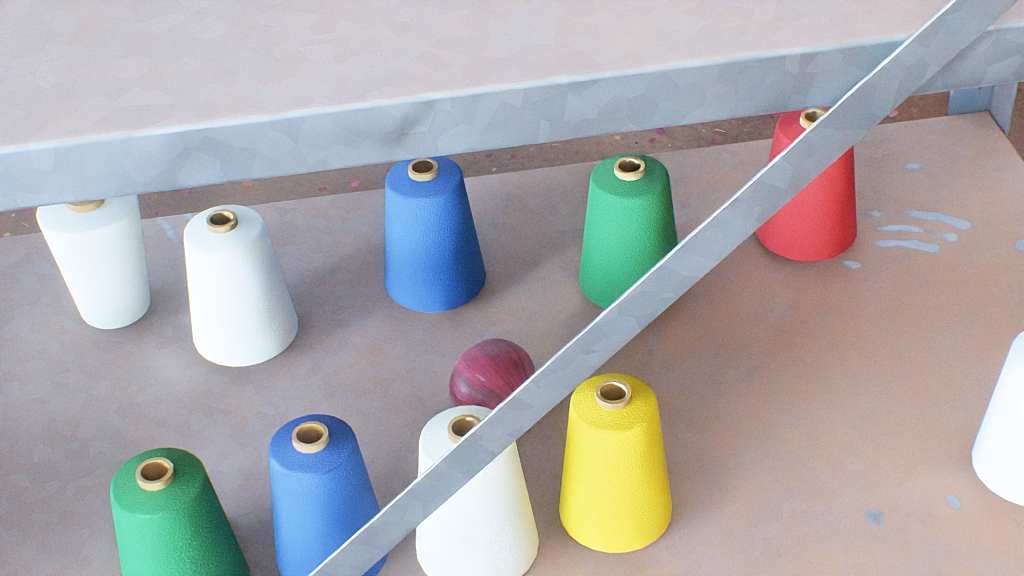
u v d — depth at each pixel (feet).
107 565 3.202
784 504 3.223
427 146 2.131
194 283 3.509
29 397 3.602
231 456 3.420
